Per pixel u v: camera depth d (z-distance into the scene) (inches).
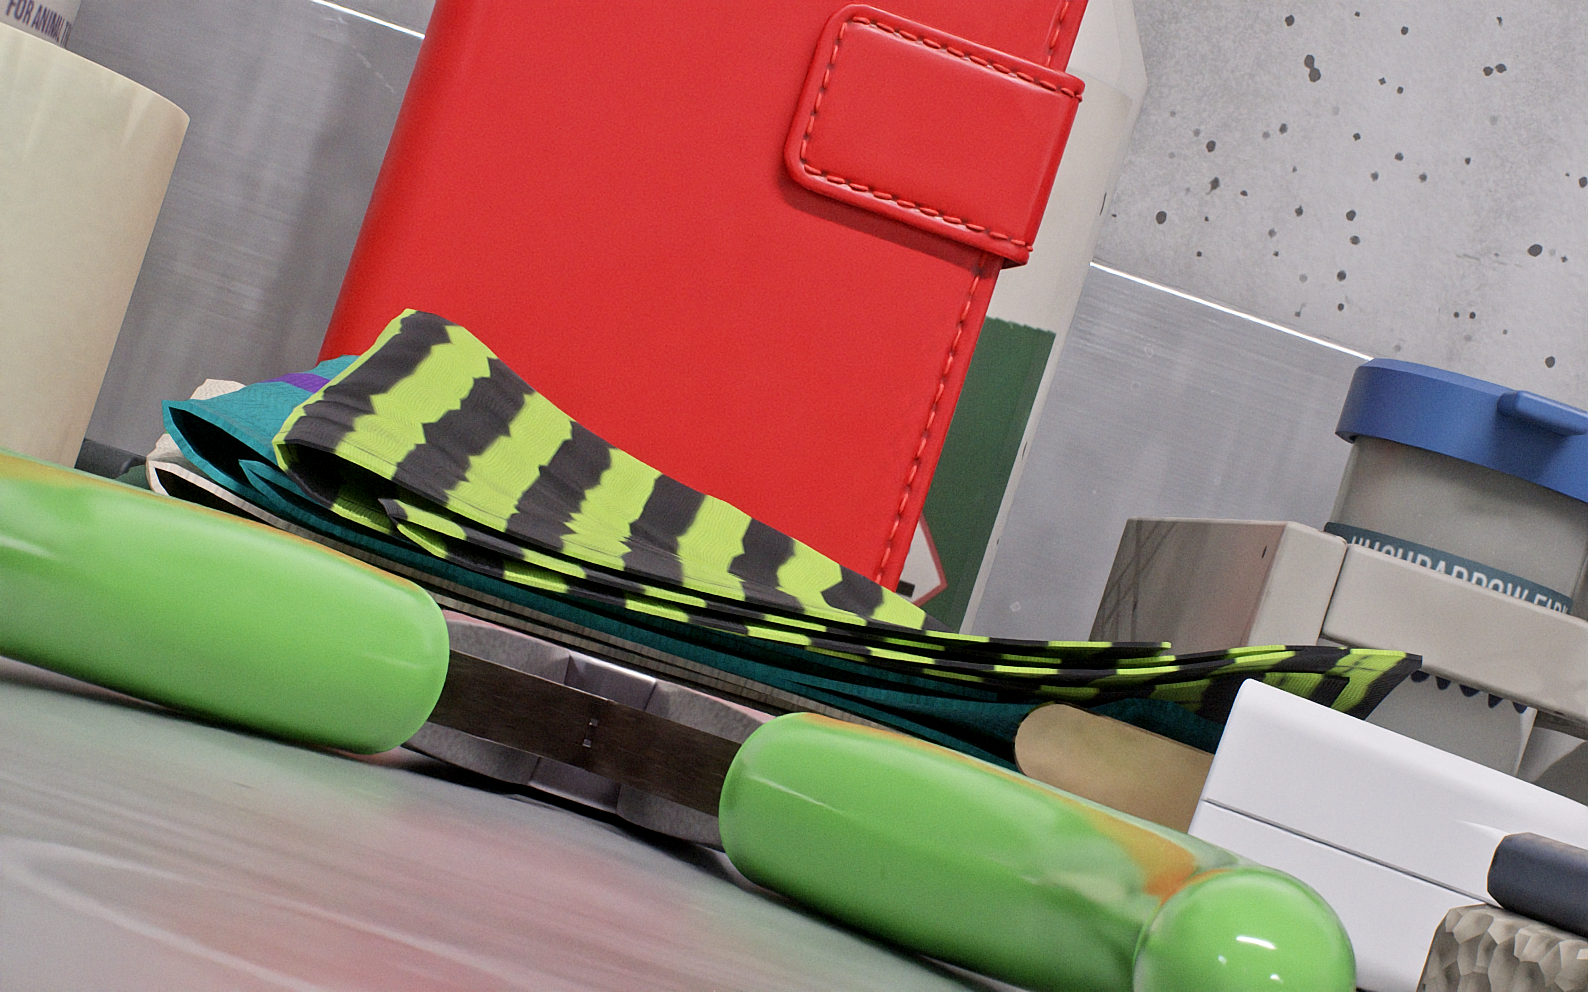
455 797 8.65
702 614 14.23
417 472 14.51
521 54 19.90
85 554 7.69
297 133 26.64
